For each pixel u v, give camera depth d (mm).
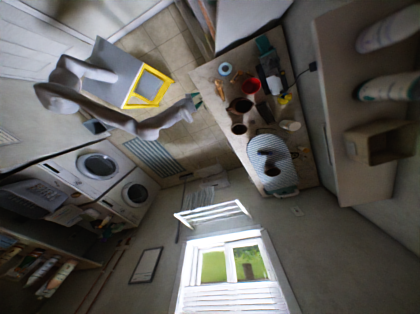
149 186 2351
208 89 893
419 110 412
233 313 810
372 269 741
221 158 2220
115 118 454
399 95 312
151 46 1433
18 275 1092
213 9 544
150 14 1272
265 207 1373
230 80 859
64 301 1292
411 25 261
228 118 998
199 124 1903
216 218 1490
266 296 825
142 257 1392
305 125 1007
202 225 1478
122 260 1469
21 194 1155
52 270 1508
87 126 1714
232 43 759
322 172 1193
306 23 594
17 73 1309
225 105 947
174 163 2309
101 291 1238
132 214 1802
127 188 1889
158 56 1480
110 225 1697
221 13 454
